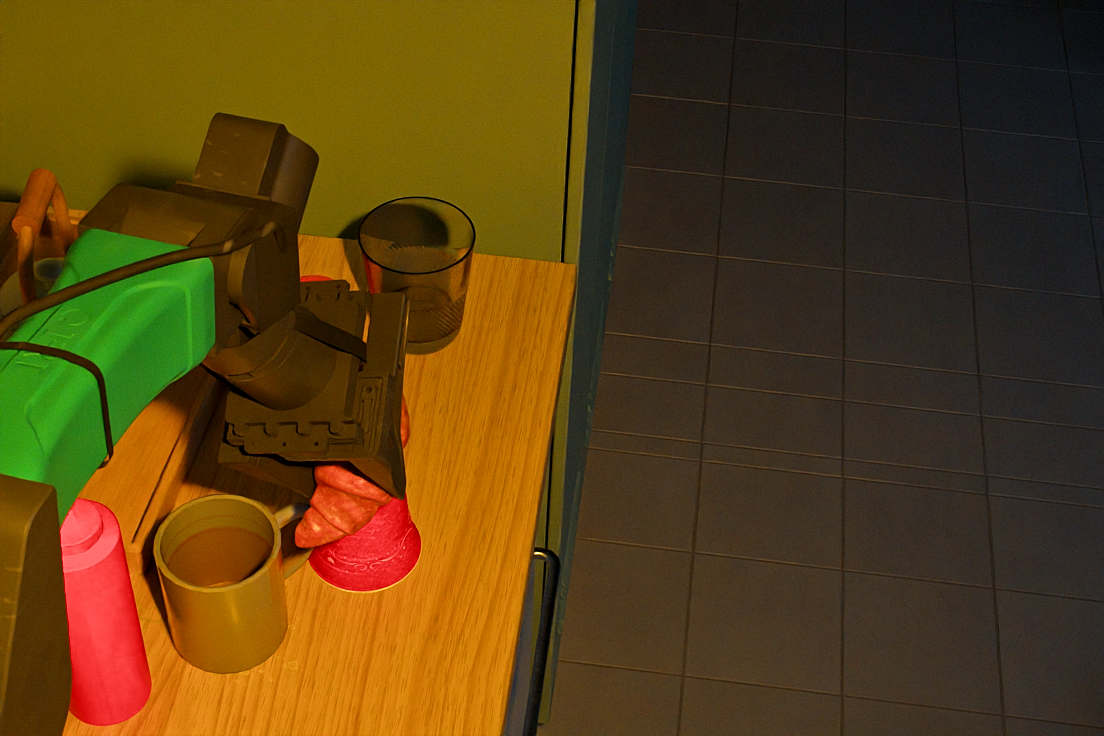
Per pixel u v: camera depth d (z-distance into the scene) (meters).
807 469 2.485
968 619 2.310
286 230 0.847
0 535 0.630
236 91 1.461
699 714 2.193
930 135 3.034
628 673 2.232
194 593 1.093
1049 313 2.728
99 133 1.511
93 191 1.558
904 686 2.232
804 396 2.587
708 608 2.308
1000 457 2.513
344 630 1.184
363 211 1.535
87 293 0.759
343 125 1.472
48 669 0.673
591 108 1.466
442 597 1.206
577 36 1.385
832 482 2.469
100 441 0.735
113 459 1.277
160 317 0.768
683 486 2.455
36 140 1.525
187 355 0.800
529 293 1.423
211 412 1.313
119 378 0.741
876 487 2.465
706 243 2.817
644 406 2.560
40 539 0.642
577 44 1.390
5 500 0.636
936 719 2.199
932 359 2.648
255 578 1.099
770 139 3.011
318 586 1.209
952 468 2.495
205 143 0.897
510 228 1.527
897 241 2.835
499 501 1.268
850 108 3.080
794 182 2.932
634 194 2.897
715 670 2.240
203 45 1.432
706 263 2.783
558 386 1.360
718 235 2.834
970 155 2.998
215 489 1.267
